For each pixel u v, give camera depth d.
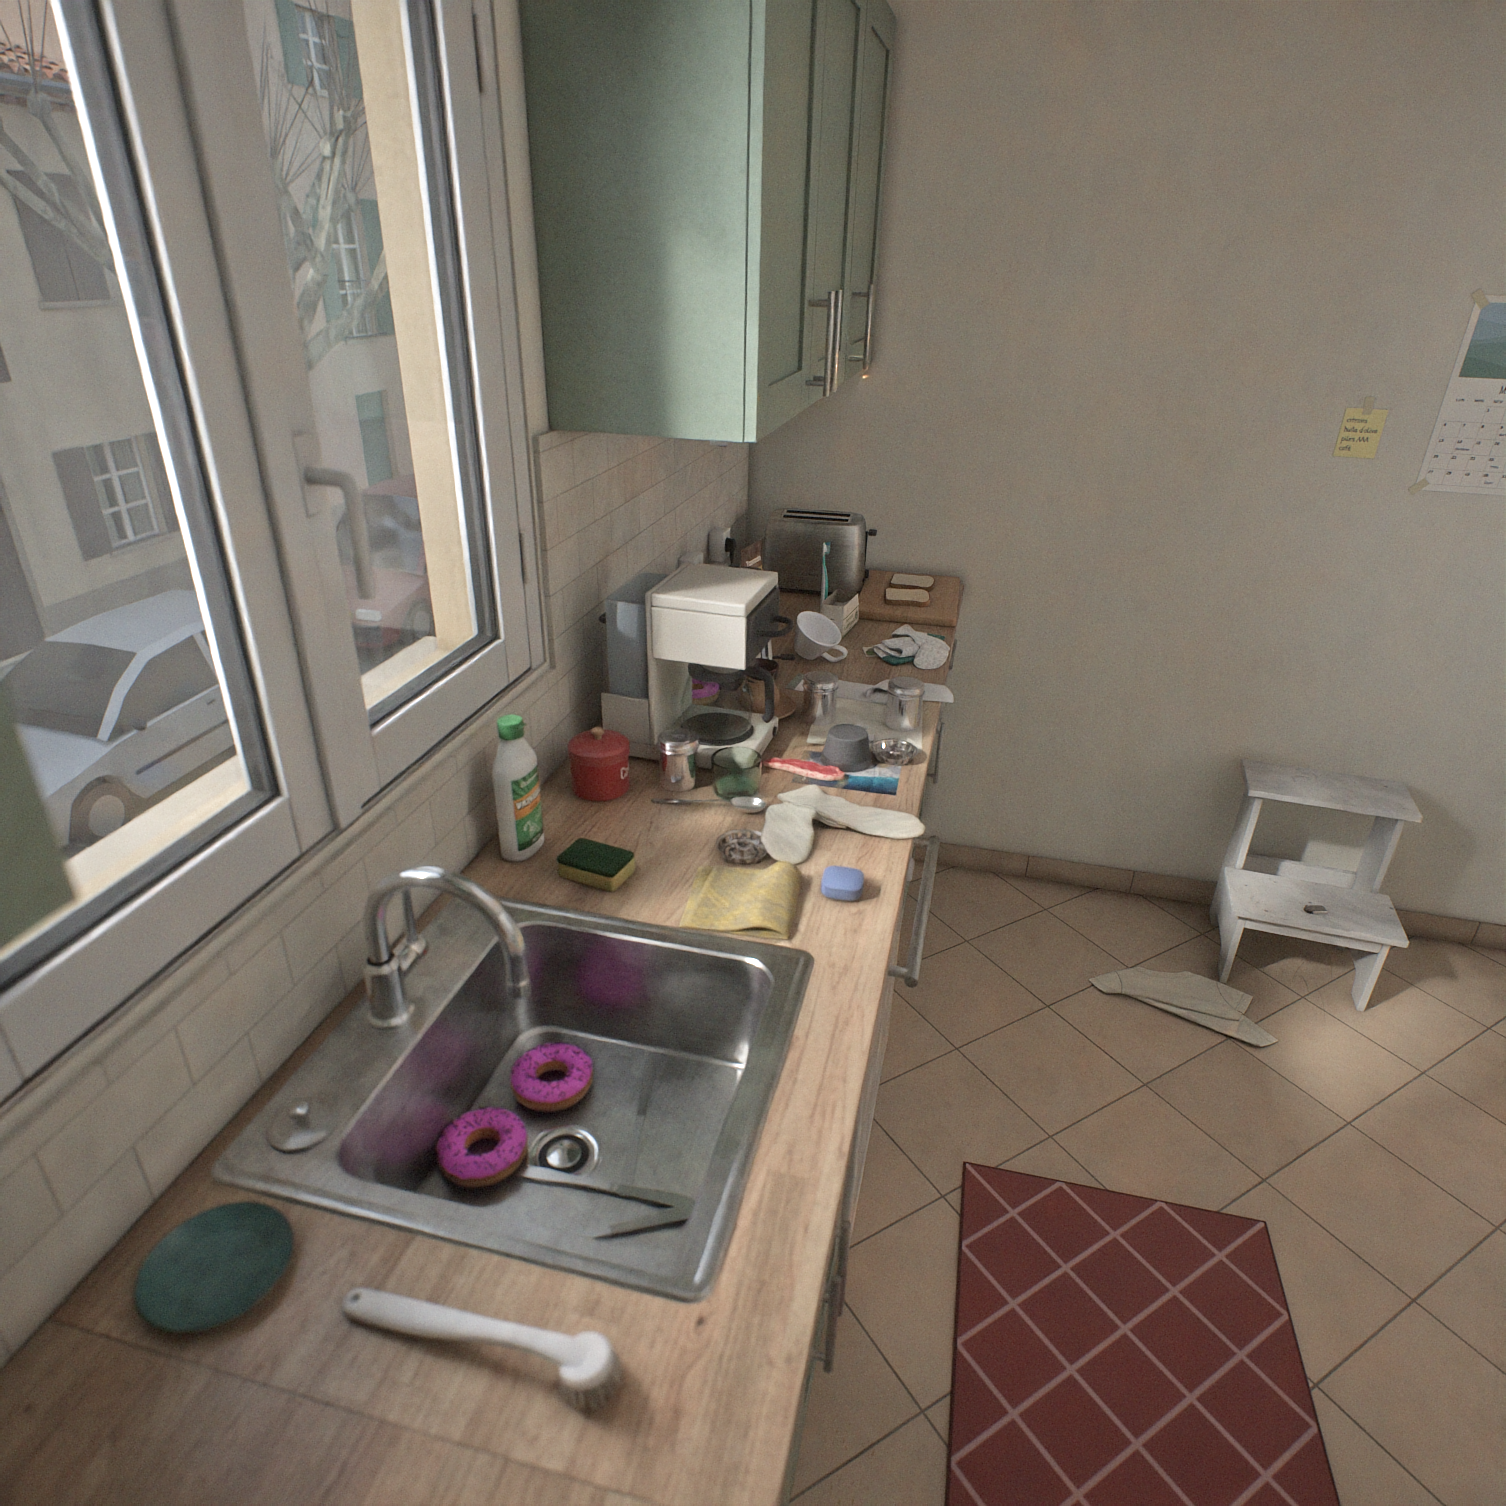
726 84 1.267
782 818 1.548
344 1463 0.731
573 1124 1.231
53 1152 0.807
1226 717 2.700
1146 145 2.181
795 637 2.157
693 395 1.452
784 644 2.265
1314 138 2.105
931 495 2.630
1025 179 2.265
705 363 1.428
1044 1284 1.846
